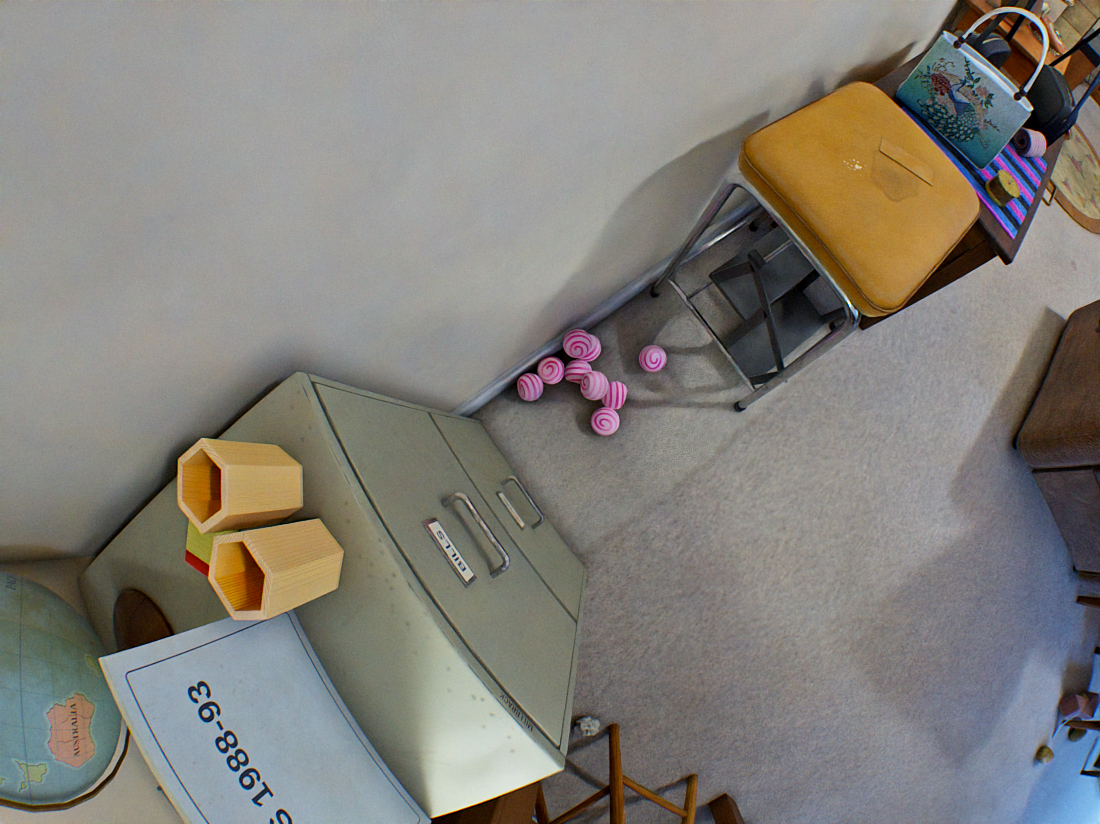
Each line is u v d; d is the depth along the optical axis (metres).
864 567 0.866
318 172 0.266
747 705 0.767
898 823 0.512
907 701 0.702
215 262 0.251
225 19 0.139
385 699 0.263
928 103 0.596
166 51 0.127
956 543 0.851
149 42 0.116
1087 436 0.601
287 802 0.131
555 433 1.025
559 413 1.041
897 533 0.885
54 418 0.189
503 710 0.263
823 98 0.551
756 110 0.662
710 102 0.546
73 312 0.168
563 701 0.341
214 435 0.398
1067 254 1.125
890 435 0.974
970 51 0.496
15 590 0.110
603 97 0.407
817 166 0.487
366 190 0.313
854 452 0.968
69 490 0.239
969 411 0.972
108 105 0.119
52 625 0.124
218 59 0.153
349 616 0.290
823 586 0.861
